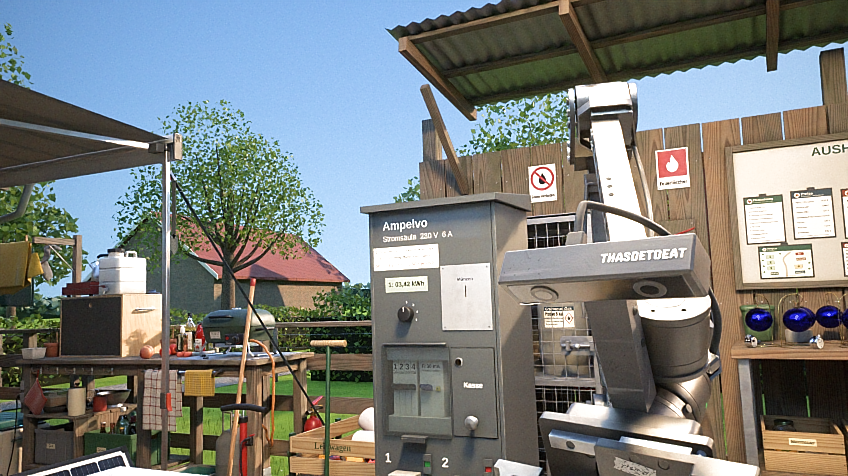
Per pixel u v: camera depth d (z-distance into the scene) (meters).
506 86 3.760
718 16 3.006
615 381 0.432
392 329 1.826
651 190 3.367
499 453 1.668
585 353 2.778
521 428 1.778
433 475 1.743
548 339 2.991
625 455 0.389
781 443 2.614
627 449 0.389
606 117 0.815
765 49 3.249
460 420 1.717
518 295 0.441
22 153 3.387
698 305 0.433
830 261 2.997
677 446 0.385
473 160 3.811
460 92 3.881
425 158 4.021
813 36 3.163
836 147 3.018
